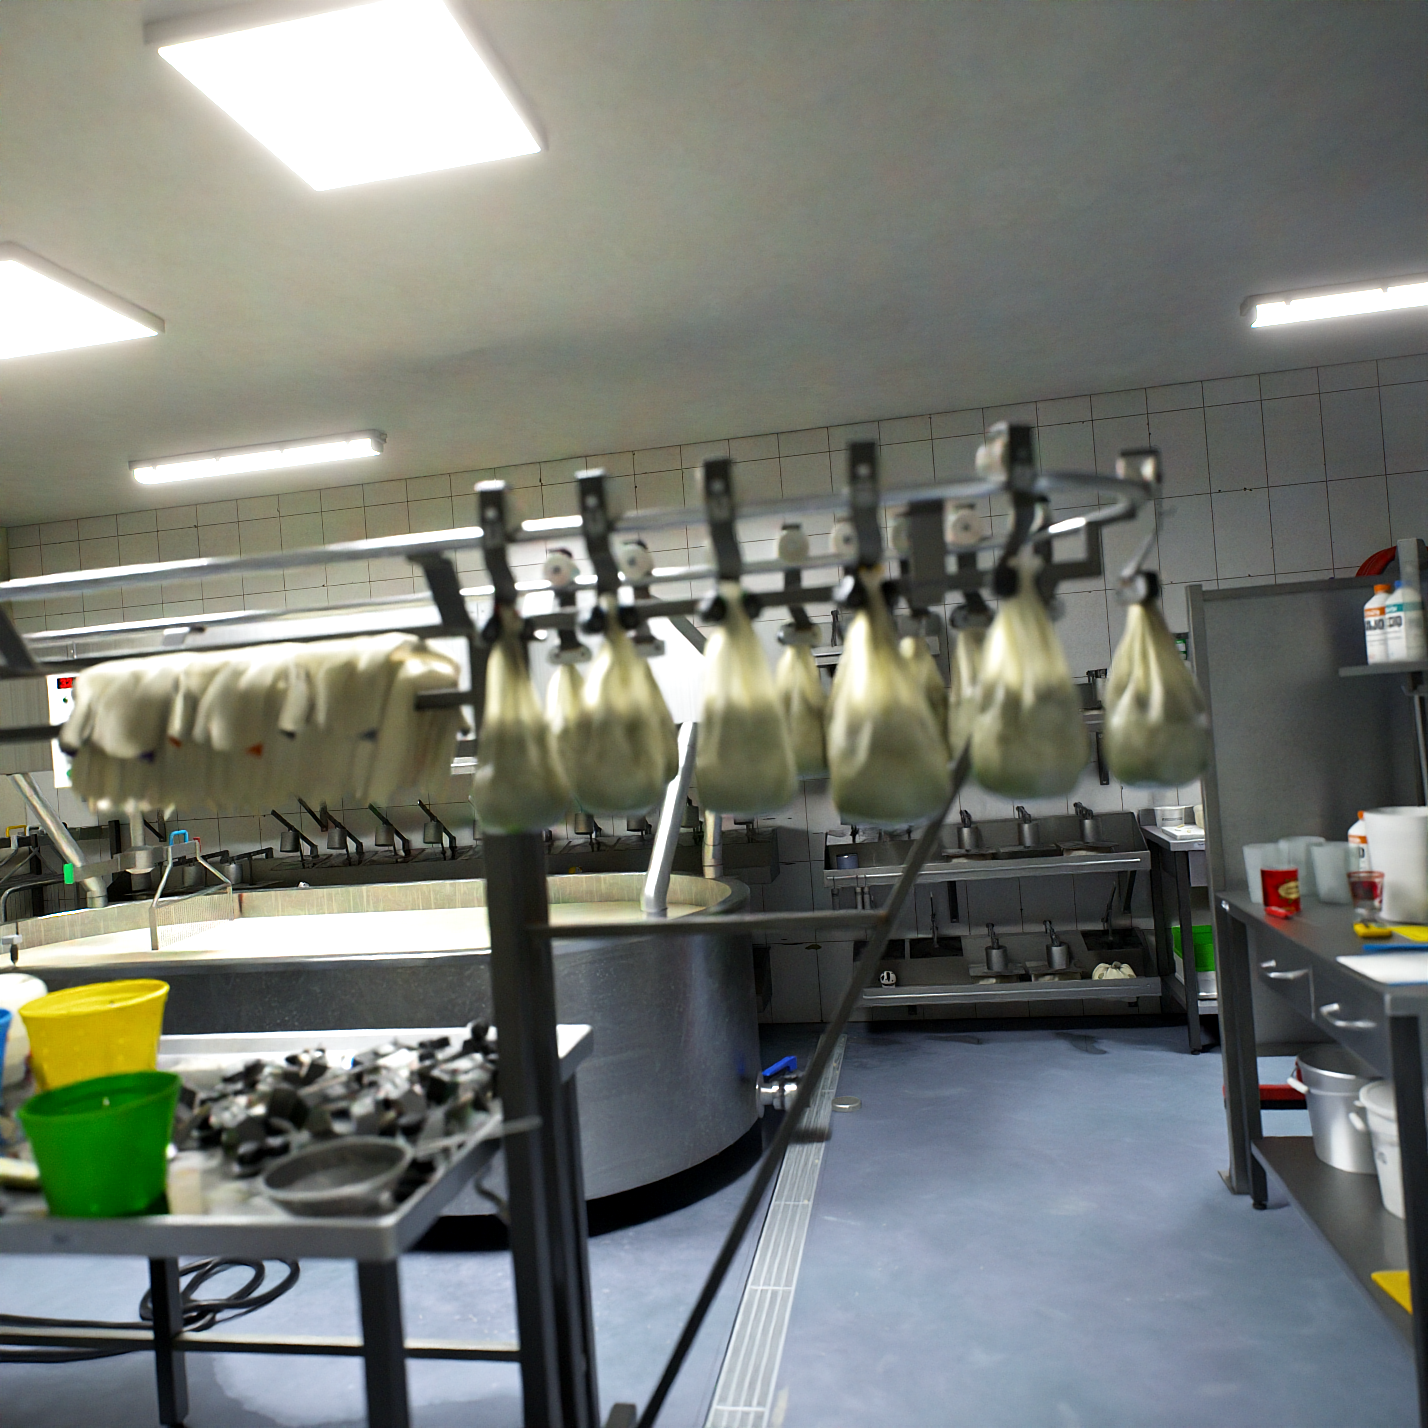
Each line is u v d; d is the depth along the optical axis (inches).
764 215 120.27
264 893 197.13
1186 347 177.64
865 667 57.37
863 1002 193.20
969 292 147.09
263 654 73.66
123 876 231.34
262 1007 128.87
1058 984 187.21
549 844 214.60
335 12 79.60
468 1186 124.50
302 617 87.47
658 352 161.39
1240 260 143.04
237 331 141.68
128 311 130.18
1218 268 145.21
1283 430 195.04
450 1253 126.57
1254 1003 127.42
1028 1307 106.23
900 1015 207.60
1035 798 55.24
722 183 112.47
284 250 120.05
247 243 117.78
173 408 170.26
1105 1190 130.15
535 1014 74.45
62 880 219.82
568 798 60.82
